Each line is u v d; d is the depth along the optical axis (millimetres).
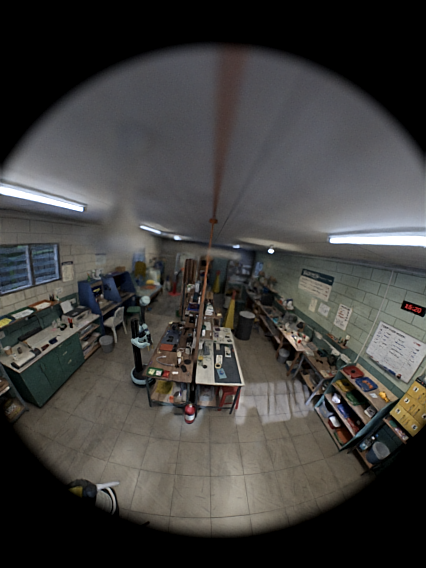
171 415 1767
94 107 193
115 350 2777
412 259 888
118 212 358
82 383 1810
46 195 687
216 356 2225
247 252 8077
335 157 292
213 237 3994
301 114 201
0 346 1013
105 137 309
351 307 2097
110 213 351
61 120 199
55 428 1052
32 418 1000
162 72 141
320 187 477
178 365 1910
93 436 1176
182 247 598
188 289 3006
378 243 885
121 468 966
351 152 250
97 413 1469
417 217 356
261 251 7151
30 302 1500
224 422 1783
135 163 488
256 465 1220
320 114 185
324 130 221
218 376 1827
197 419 1779
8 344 1128
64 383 1674
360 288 1956
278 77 135
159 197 957
